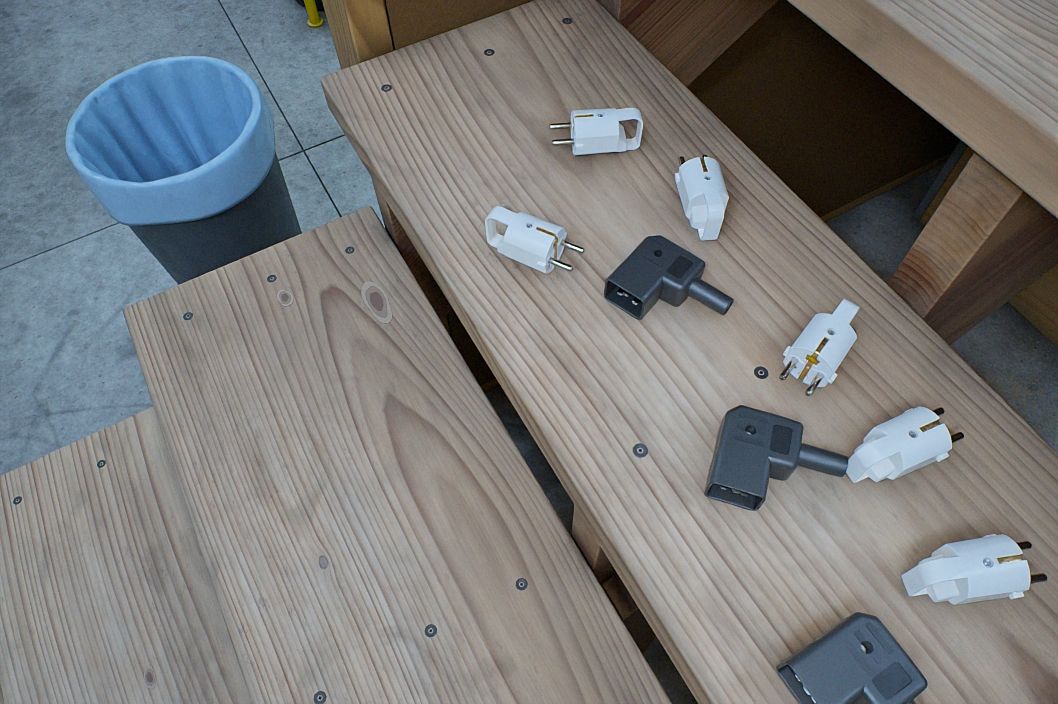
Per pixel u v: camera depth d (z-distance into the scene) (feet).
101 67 6.110
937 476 1.535
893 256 4.932
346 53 2.394
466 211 1.938
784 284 1.798
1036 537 1.464
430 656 1.917
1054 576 1.423
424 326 2.453
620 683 1.876
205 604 2.565
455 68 2.239
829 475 1.541
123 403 4.452
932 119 4.674
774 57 3.333
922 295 1.724
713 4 2.534
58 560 2.653
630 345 1.715
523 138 2.076
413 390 2.328
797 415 1.614
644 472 1.552
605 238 1.883
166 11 6.495
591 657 1.910
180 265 3.946
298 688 1.882
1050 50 1.346
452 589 2.006
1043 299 4.482
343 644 1.936
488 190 1.976
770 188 1.962
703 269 1.743
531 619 1.962
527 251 1.755
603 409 1.630
